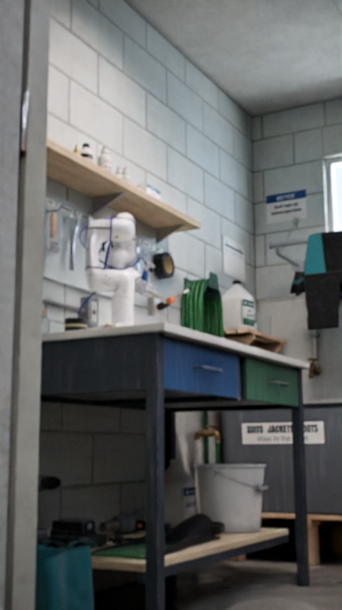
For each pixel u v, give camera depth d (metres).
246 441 3.911
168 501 3.249
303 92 4.593
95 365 2.358
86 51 3.326
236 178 4.633
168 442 3.530
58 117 3.101
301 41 4.022
